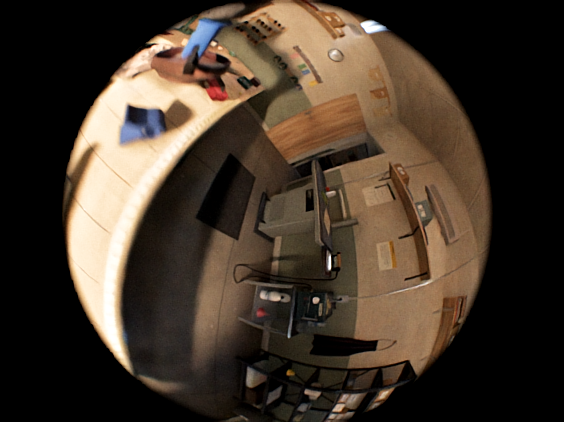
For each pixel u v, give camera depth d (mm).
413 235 910
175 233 868
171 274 749
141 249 591
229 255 1287
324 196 1356
